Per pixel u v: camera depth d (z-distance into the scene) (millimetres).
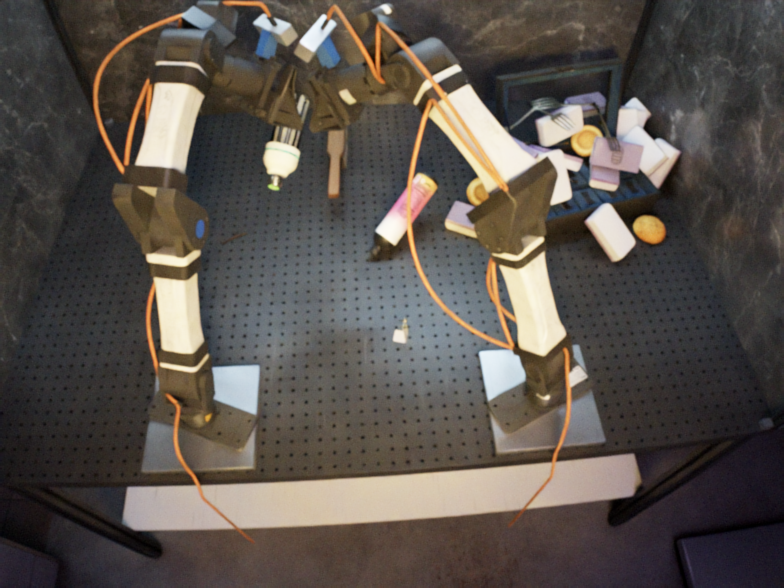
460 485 1519
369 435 965
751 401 994
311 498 1497
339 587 1564
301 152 1404
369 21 739
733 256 1084
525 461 944
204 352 864
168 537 1639
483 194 1265
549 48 1406
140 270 1180
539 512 1691
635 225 1234
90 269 1183
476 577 1579
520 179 685
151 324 1099
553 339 857
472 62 1431
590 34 1375
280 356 1063
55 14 1194
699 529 1641
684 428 966
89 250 1215
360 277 1169
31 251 1134
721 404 992
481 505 1485
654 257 1203
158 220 740
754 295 1022
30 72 1129
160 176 685
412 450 949
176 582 1560
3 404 988
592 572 1579
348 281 1163
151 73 712
